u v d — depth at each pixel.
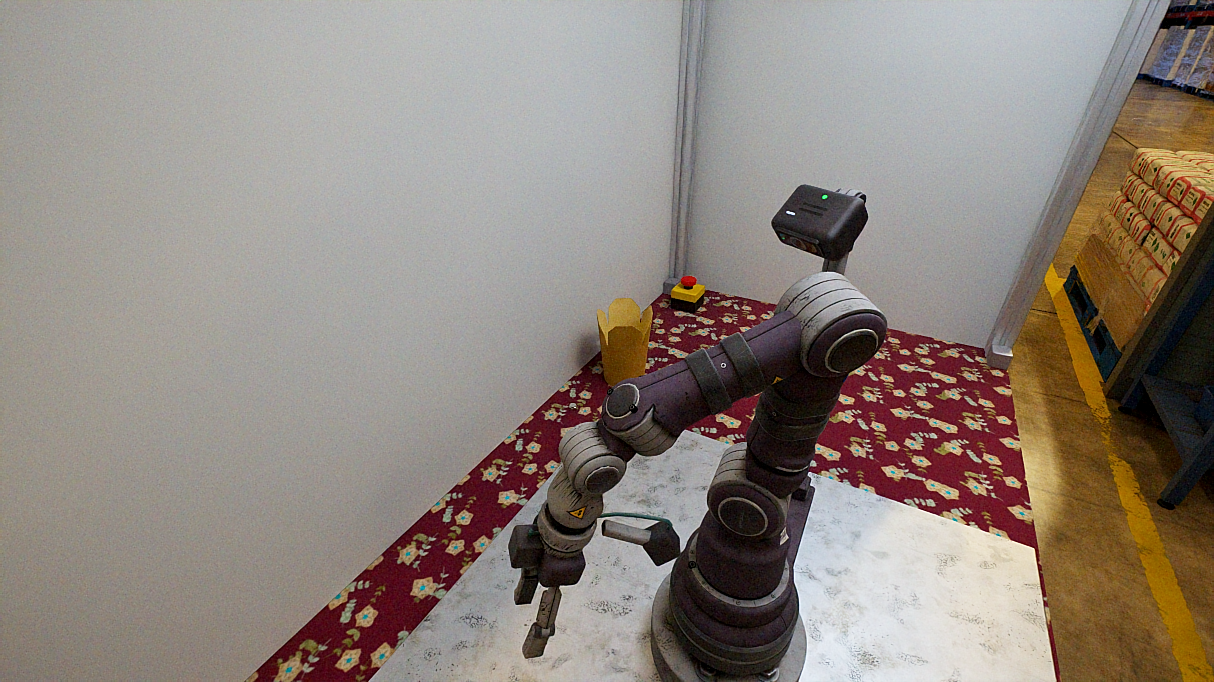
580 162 0.932
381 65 0.555
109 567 0.449
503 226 0.791
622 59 0.972
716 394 0.346
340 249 0.565
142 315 0.426
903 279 1.202
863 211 0.583
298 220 0.518
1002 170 1.024
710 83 1.215
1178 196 2.277
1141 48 0.837
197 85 0.421
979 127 1.011
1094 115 0.897
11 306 0.360
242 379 0.508
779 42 1.110
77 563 0.429
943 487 0.829
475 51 0.662
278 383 0.540
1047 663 0.583
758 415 0.411
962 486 0.831
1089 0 0.868
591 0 0.846
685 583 0.530
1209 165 2.484
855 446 0.912
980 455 0.890
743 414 0.991
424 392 0.729
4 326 0.360
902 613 0.633
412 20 0.574
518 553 0.394
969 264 1.124
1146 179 2.617
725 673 0.534
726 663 0.507
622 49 0.964
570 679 0.572
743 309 1.362
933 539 0.724
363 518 0.687
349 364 0.610
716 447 0.887
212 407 0.490
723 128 1.247
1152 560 1.606
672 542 0.413
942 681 0.568
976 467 0.866
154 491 0.465
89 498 0.425
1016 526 0.764
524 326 0.904
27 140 0.348
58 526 0.412
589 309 1.097
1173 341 2.029
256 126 0.465
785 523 0.487
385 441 0.688
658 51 1.088
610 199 1.062
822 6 1.046
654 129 1.160
